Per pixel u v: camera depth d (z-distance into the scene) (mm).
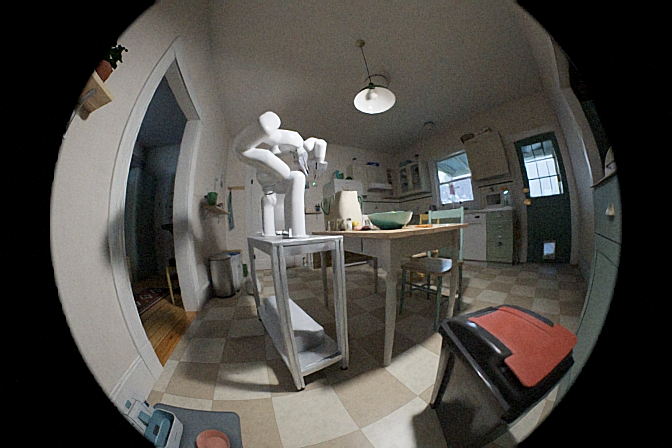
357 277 2488
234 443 181
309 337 741
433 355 695
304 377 652
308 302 1672
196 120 1240
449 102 2025
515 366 117
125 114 273
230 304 1503
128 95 234
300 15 772
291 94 2026
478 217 2083
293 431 313
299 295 1872
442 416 270
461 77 1396
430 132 3145
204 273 1593
